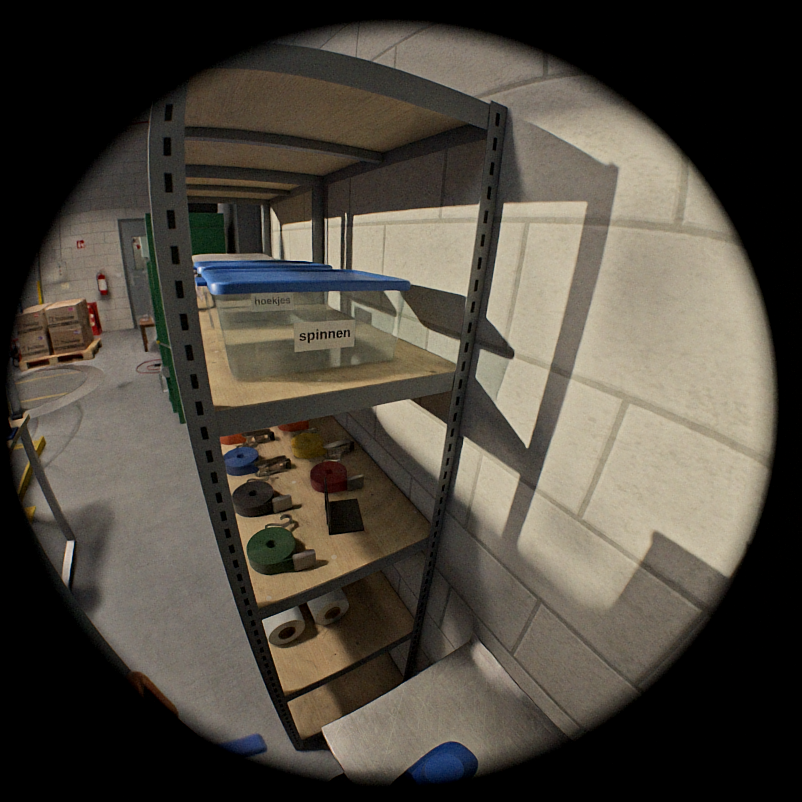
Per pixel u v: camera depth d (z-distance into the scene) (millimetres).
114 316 6115
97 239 5426
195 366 402
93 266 5571
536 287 509
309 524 851
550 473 547
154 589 1595
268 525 789
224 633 1447
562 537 544
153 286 2632
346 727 620
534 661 636
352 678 1247
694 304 333
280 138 645
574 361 478
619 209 380
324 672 897
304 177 1050
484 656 774
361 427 1181
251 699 1200
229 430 461
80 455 2540
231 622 1501
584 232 426
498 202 535
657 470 399
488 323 606
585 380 469
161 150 294
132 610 1463
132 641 1318
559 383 506
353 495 963
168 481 2386
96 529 1885
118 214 5456
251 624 635
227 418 453
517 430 592
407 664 1133
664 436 387
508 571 669
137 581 1619
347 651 960
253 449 1079
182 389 404
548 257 481
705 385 338
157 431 2994
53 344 4291
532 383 548
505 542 664
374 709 660
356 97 457
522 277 527
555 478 540
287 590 677
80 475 2317
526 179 481
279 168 966
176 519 2061
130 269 5948
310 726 1066
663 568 402
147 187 5532
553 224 462
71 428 2894
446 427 701
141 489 2273
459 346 625
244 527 823
